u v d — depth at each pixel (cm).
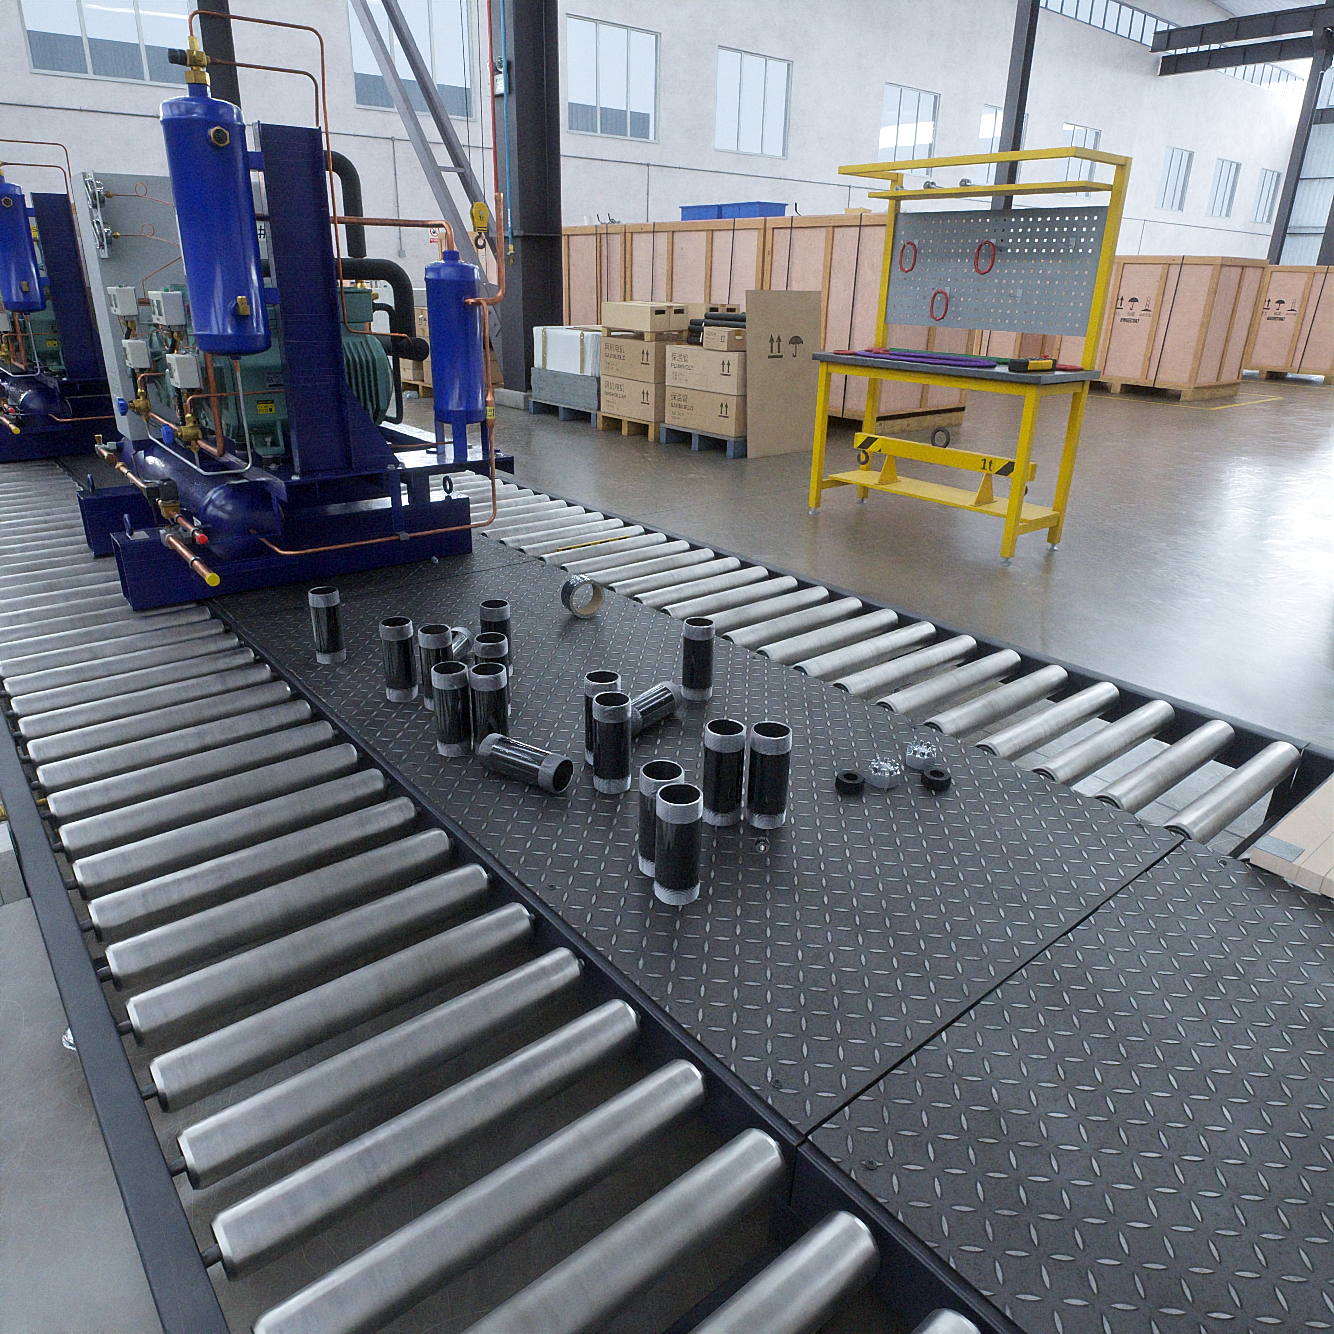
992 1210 82.3
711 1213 82.6
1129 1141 89.1
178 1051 97.4
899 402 659.8
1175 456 602.1
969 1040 100.9
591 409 663.4
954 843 136.3
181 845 134.0
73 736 162.7
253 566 200.6
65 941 114.1
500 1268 103.7
